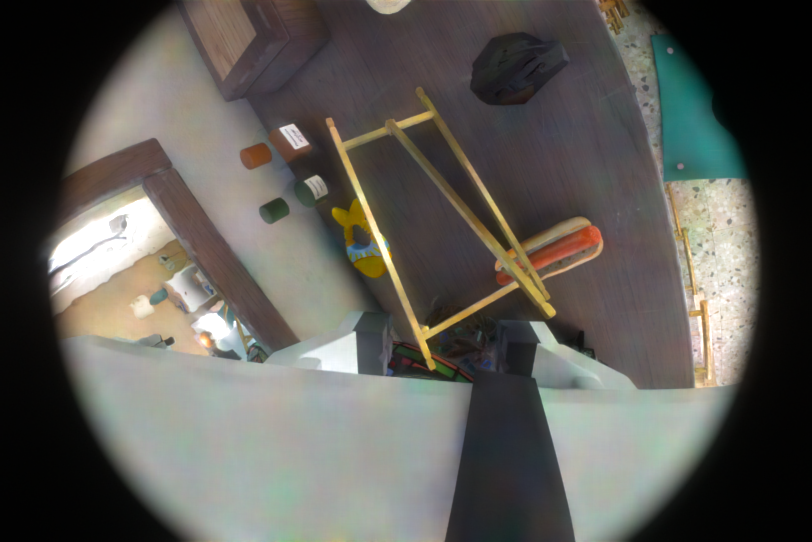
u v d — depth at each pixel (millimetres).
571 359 76
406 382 56
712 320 1026
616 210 282
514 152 304
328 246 540
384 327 95
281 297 464
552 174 296
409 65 307
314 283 508
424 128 339
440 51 284
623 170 260
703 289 995
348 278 559
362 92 352
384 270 476
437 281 462
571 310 369
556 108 262
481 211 360
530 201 323
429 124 334
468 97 297
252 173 463
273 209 393
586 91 242
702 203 866
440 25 270
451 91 302
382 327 95
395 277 284
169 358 60
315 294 506
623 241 293
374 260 473
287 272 478
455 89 299
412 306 527
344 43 328
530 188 316
